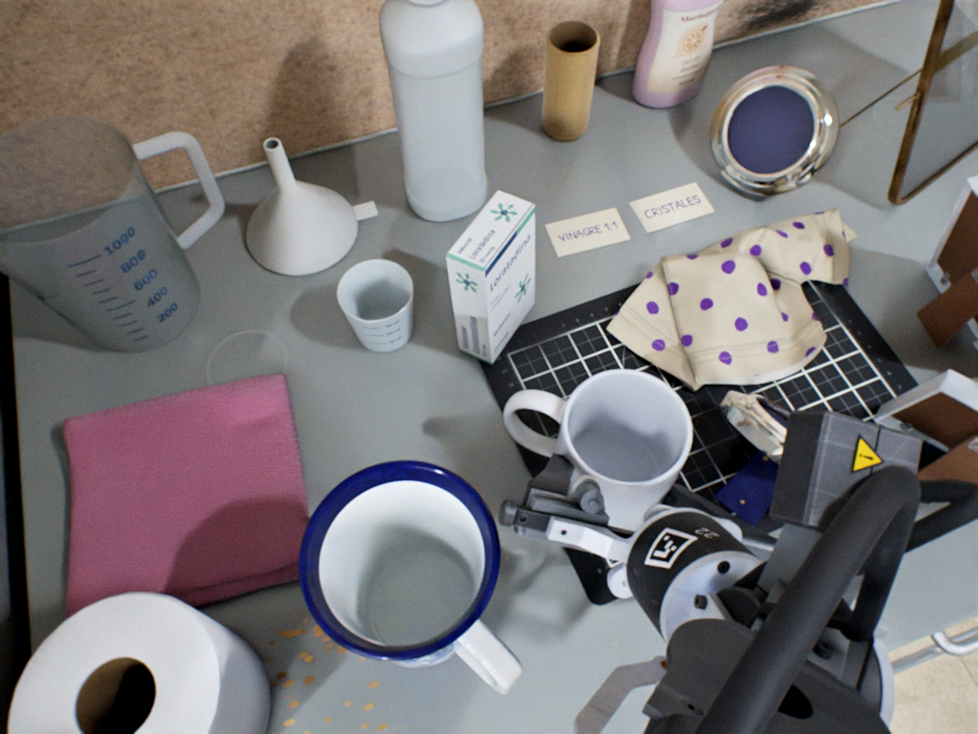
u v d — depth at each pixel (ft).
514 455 1.837
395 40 1.684
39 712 1.283
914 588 1.678
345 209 2.149
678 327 1.958
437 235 2.160
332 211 2.095
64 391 1.933
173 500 1.754
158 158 2.151
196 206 2.220
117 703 1.430
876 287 2.060
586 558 1.705
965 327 1.997
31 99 1.881
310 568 1.276
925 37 2.538
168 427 1.823
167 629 1.346
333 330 2.012
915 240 2.135
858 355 1.947
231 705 1.339
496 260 1.671
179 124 2.082
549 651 1.622
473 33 1.698
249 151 2.238
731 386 1.908
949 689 4.302
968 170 2.257
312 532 1.296
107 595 1.651
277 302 2.056
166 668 1.314
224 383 1.940
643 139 2.329
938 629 1.638
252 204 2.222
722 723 0.346
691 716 0.584
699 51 2.241
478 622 1.285
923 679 4.328
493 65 2.277
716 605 0.966
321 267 2.094
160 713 1.280
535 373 1.931
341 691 1.589
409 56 1.686
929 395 1.535
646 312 1.975
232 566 1.678
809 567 0.402
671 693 0.642
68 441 1.794
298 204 2.017
